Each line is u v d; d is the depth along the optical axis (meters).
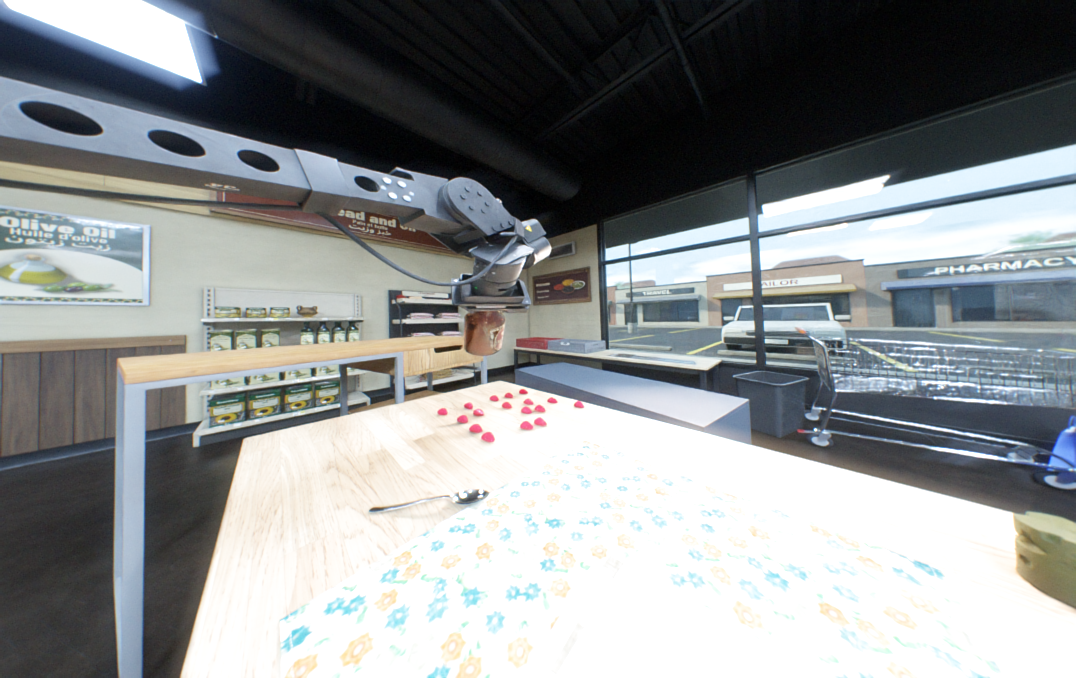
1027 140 2.022
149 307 1.720
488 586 0.218
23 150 0.105
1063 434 1.192
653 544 0.256
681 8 1.751
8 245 1.415
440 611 0.200
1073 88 1.554
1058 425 1.360
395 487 0.351
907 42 1.669
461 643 0.180
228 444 1.626
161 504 1.094
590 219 3.347
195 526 0.973
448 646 0.179
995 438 1.340
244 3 1.124
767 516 0.289
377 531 0.278
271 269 2.130
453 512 0.303
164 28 1.389
